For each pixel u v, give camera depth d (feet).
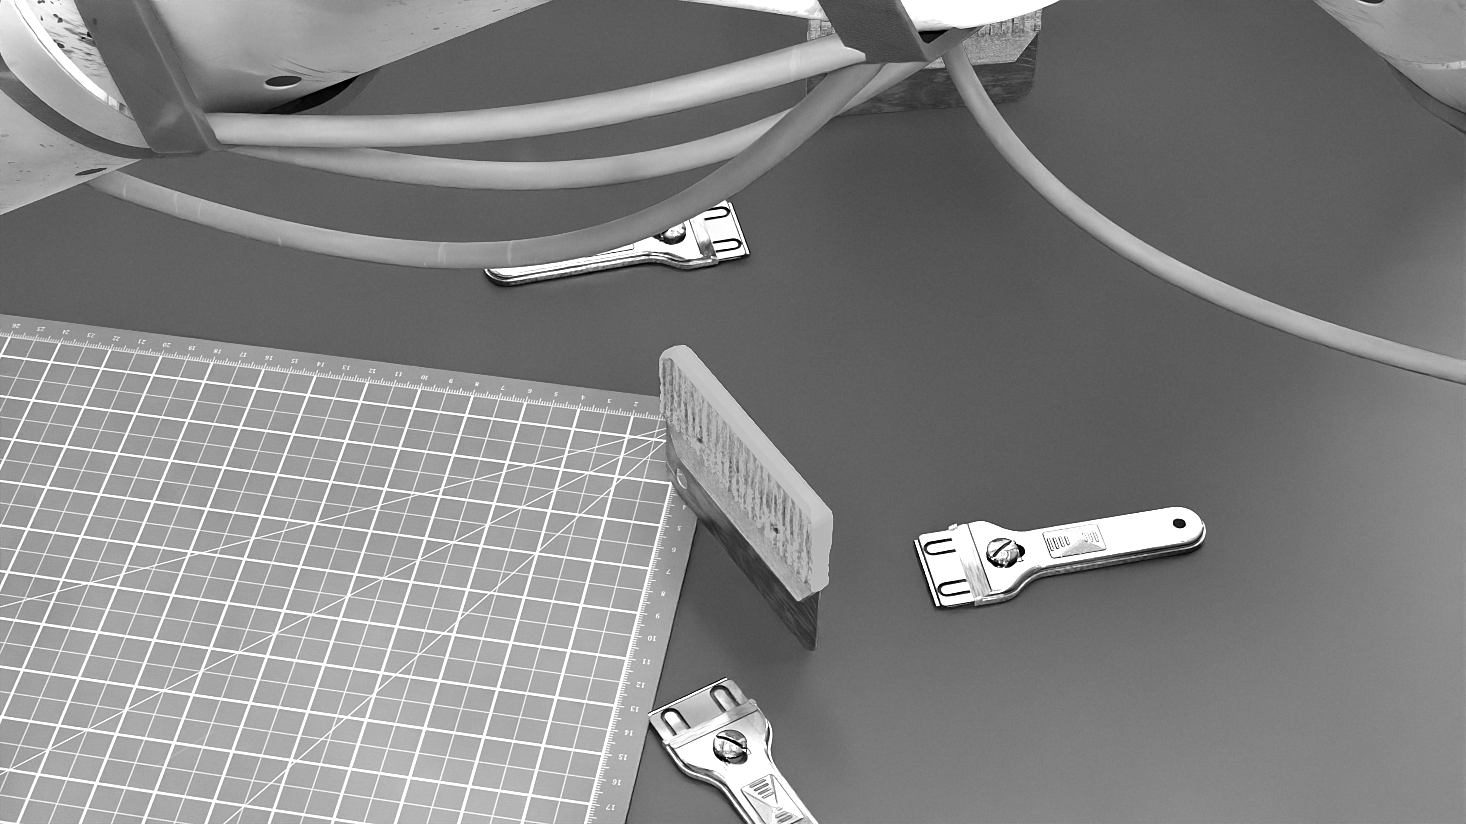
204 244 4.330
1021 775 3.610
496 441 4.021
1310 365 4.140
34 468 3.984
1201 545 3.890
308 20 1.831
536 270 4.255
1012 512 3.934
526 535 3.893
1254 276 4.277
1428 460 4.004
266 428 4.039
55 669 3.724
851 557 3.875
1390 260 4.303
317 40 1.854
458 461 3.993
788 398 4.093
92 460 3.995
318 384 4.103
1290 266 4.293
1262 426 4.052
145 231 4.352
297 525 3.907
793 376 4.125
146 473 3.977
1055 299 4.241
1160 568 3.860
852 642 3.768
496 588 3.825
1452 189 4.420
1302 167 4.457
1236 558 3.873
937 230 4.351
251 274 4.282
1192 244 4.328
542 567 3.852
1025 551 3.851
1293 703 3.692
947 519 3.925
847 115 4.548
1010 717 3.677
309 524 3.908
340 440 4.022
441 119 1.836
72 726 3.656
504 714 3.671
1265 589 3.833
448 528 3.903
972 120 4.539
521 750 3.630
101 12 1.841
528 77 4.618
